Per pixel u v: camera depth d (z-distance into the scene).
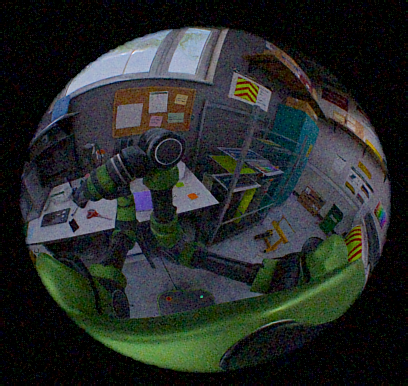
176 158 0.215
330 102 1.000
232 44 0.354
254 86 0.921
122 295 0.155
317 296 0.050
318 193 2.297
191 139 1.174
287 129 1.305
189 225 1.751
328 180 1.971
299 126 1.126
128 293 0.856
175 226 0.344
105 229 0.514
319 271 0.118
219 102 0.983
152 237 1.306
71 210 0.512
